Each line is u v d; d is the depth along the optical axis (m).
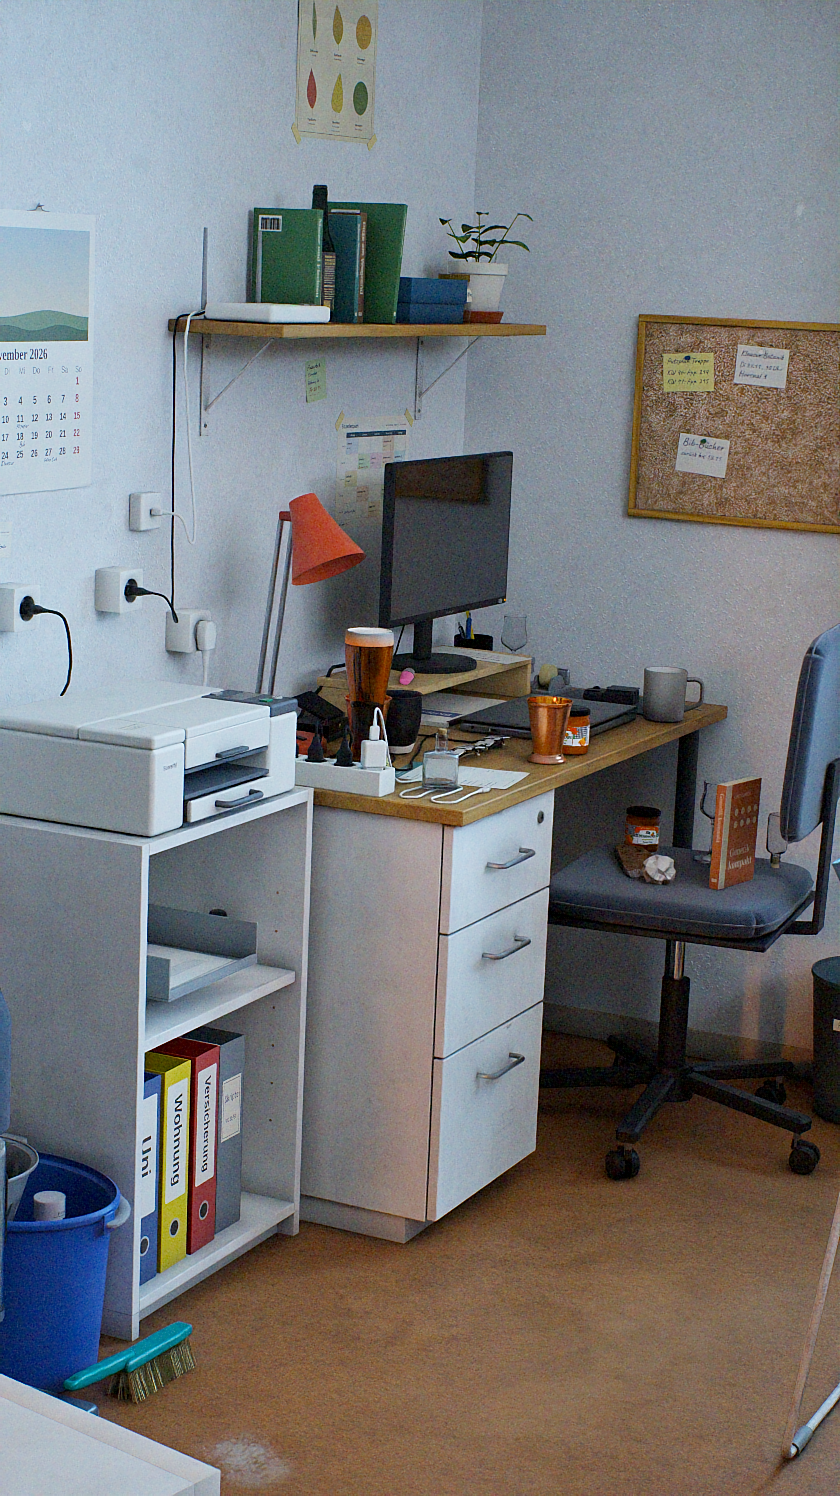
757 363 4.852
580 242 4.991
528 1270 4.006
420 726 4.609
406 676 4.558
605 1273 4.007
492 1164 4.231
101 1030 3.619
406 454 4.944
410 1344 3.711
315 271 4.250
